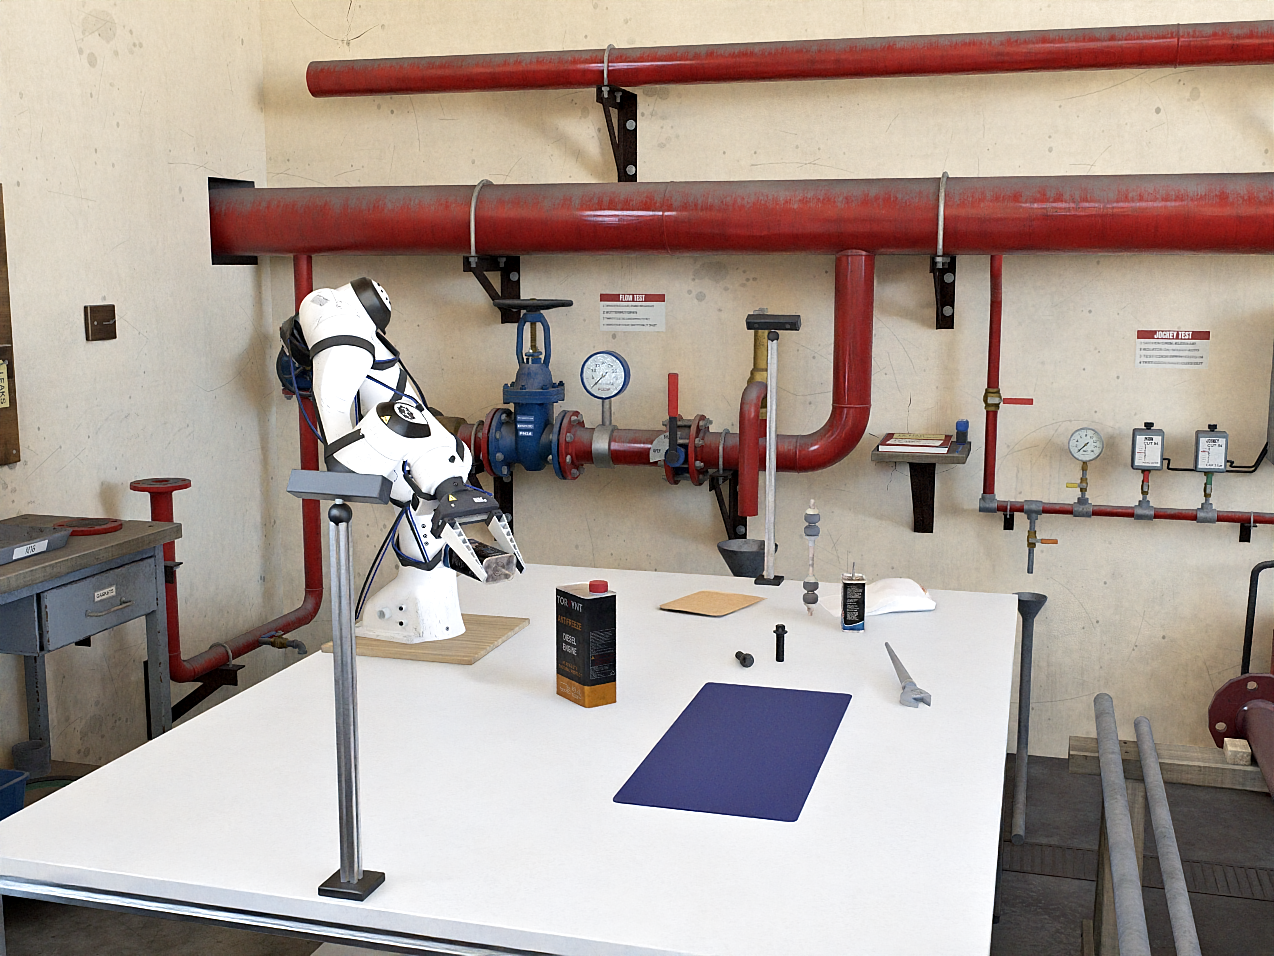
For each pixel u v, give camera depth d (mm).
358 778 1674
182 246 4389
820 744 2190
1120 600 4255
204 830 1864
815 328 4392
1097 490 4227
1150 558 4213
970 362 4276
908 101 4214
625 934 1577
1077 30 3850
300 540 5014
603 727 2278
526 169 4578
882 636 2833
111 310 4038
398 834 1852
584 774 2069
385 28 4642
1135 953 1584
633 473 4629
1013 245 3914
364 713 2348
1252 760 2293
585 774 2069
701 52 4127
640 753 2157
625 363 4339
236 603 4776
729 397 4501
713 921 1608
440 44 4597
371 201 4409
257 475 4869
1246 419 4082
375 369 2719
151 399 4270
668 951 1544
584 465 4672
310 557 4729
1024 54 3876
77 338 3930
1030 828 3829
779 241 4081
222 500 4666
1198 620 4201
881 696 2441
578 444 4374
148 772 2076
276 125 4803
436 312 4740
